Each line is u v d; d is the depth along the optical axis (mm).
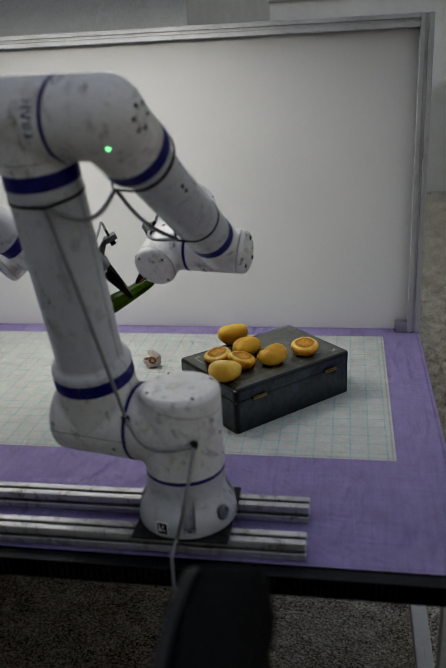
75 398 1382
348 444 1816
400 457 1748
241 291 2595
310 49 2273
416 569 1371
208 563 1420
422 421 1911
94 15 2431
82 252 1253
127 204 1289
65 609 2452
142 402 1376
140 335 2603
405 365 2252
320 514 1548
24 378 2293
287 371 1939
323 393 2040
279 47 2285
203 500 1411
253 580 725
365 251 2472
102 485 1694
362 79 2280
